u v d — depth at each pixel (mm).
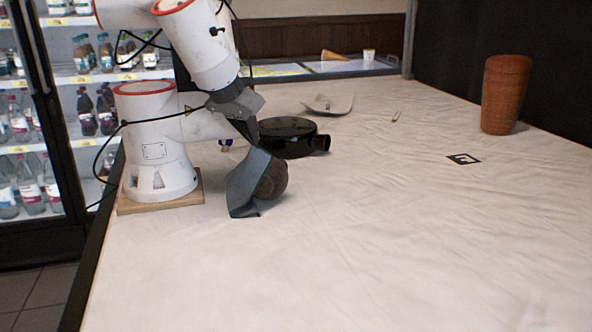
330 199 852
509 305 564
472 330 525
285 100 1586
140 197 823
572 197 838
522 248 683
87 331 538
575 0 1080
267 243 712
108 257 684
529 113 1270
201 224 773
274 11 2531
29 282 2042
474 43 1489
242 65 2506
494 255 667
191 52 635
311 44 2660
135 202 827
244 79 824
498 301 572
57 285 2017
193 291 604
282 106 1509
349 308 565
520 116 1307
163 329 538
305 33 2625
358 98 1590
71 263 2177
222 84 679
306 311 562
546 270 630
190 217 797
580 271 626
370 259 664
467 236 718
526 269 633
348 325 537
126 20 683
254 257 676
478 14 1451
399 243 703
